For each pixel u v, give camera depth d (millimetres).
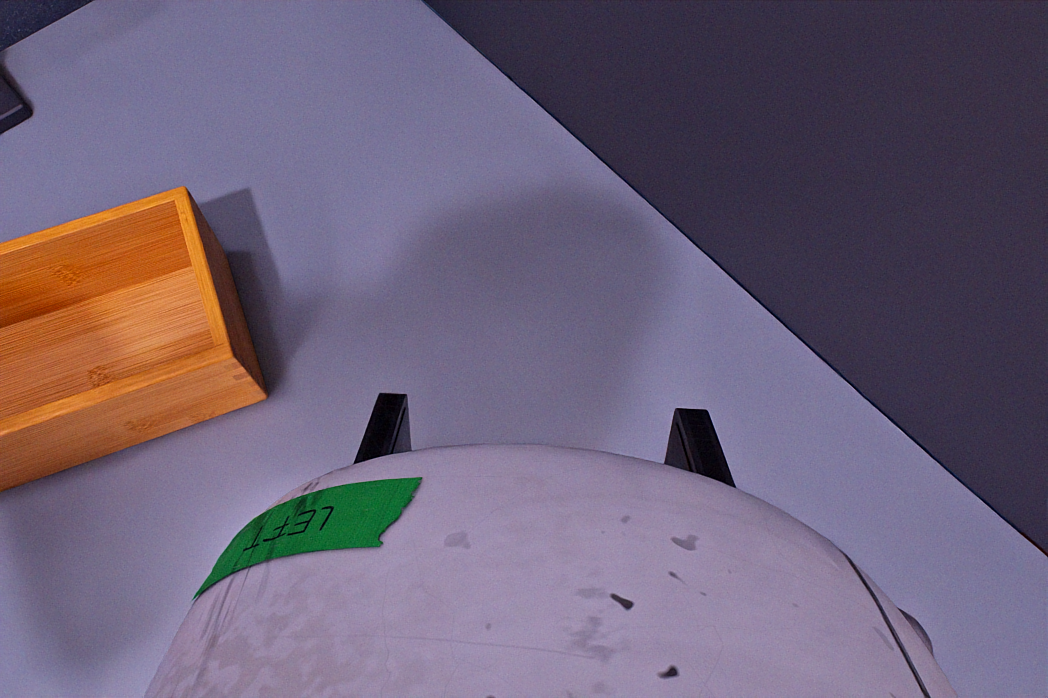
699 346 384
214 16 479
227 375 321
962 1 222
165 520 351
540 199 421
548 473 58
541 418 370
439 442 365
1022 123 230
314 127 443
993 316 282
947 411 333
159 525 350
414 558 51
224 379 324
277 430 368
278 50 467
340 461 362
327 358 384
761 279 381
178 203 331
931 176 266
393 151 435
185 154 436
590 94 400
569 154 433
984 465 337
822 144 295
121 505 354
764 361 381
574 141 437
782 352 382
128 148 438
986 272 273
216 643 52
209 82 457
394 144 437
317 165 432
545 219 415
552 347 385
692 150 361
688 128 354
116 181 429
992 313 282
